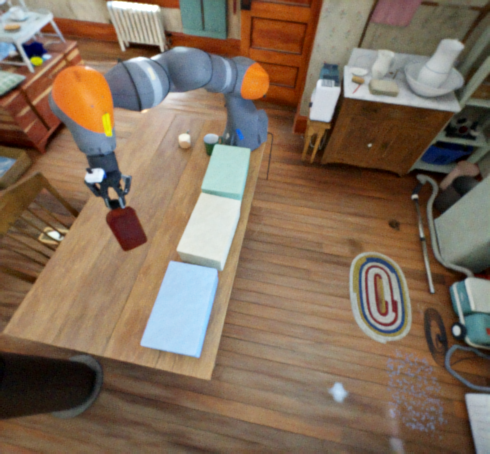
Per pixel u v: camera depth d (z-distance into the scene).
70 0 3.358
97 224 1.219
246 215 1.268
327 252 2.012
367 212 2.223
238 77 1.096
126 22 3.346
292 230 2.108
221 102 2.989
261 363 1.599
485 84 1.910
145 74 0.741
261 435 1.416
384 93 1.833
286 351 1.638
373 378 1.573
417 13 1.768
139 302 1.034
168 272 0.983
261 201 2.255
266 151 2.584
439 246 2.028
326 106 1.990
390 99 1.830
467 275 1.820
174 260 1.133
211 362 0.930
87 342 0.953
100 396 1.489
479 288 1.671
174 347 0.848
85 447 1.371
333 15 1.863
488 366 1.624
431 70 1.736
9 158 2.433
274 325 1.718
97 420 1.432
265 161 2.511
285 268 1.933
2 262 1.899
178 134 1.564
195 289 0.951
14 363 0.992
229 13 3.151
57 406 1.255
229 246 1.159
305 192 2.321
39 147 2.411
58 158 2.459
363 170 2.482
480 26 1.763
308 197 2.292
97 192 0.786
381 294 1.844
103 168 0.727
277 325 1.719
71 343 0.950
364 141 2.167
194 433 1.413
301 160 2.513
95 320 0.994
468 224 1.781
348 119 2.024
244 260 1.958
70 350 1.609
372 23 1.859
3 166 2.361
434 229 2.108
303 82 2.593
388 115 1.938
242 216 1.264
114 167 0.748
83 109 0.627
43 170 2.377
